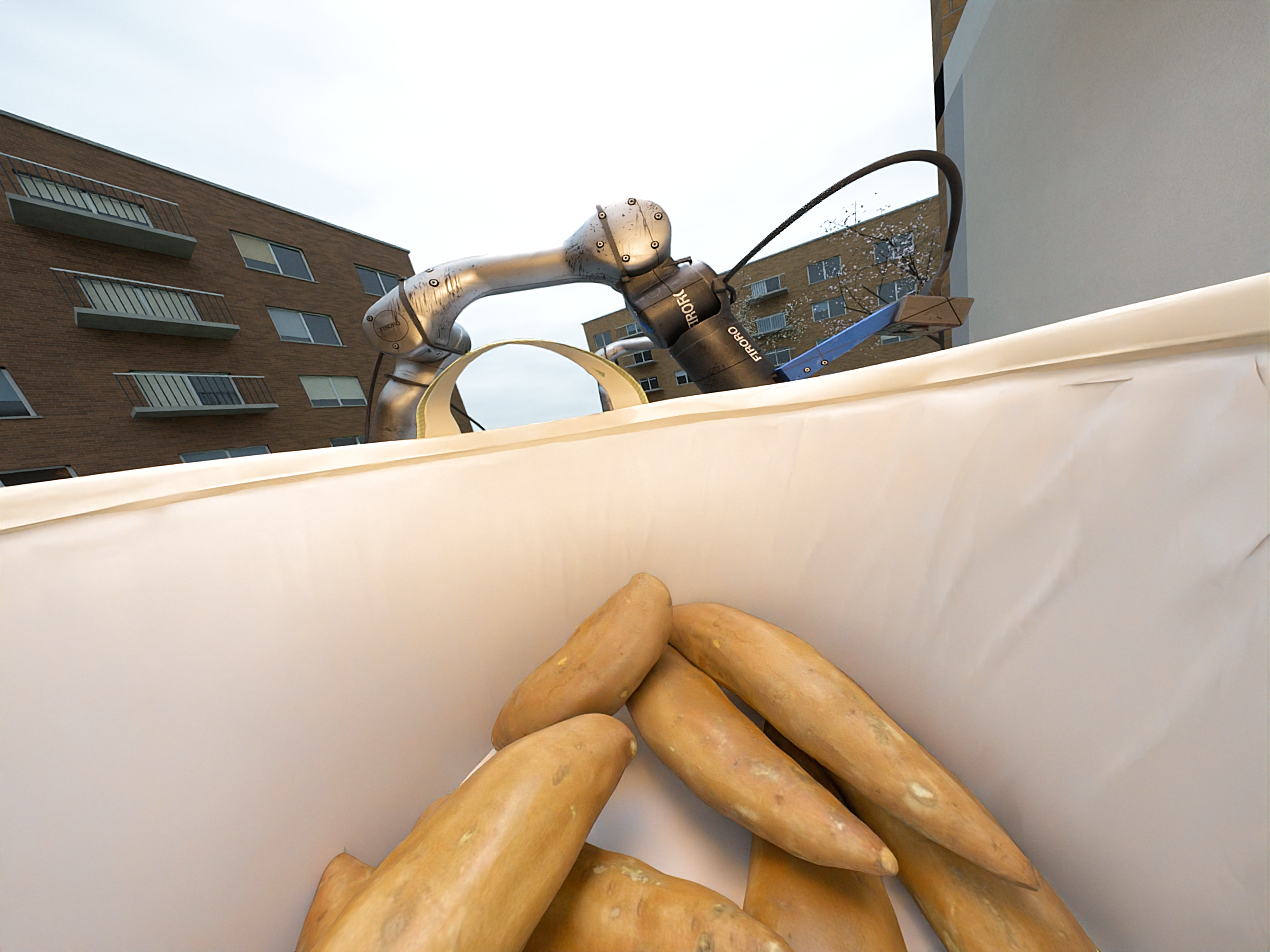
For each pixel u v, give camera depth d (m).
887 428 0.159
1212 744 0.086
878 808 0.138
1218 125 0.492
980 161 1.099
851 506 0.184
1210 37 0.488
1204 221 0.523
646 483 0.265
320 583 0.175
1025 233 0.930
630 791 0.189
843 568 0.197
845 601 0.200
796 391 0.192
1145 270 0.622
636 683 0.187
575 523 0.271
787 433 0.203
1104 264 0.703
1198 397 0.081
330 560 0.181
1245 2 0.448
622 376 0.253
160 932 0.102
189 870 0.112
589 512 0.271
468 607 0.234
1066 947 0.099
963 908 0.109
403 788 0.183
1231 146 0.480
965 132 1.165
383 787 0.175
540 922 0.112
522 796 0.116
